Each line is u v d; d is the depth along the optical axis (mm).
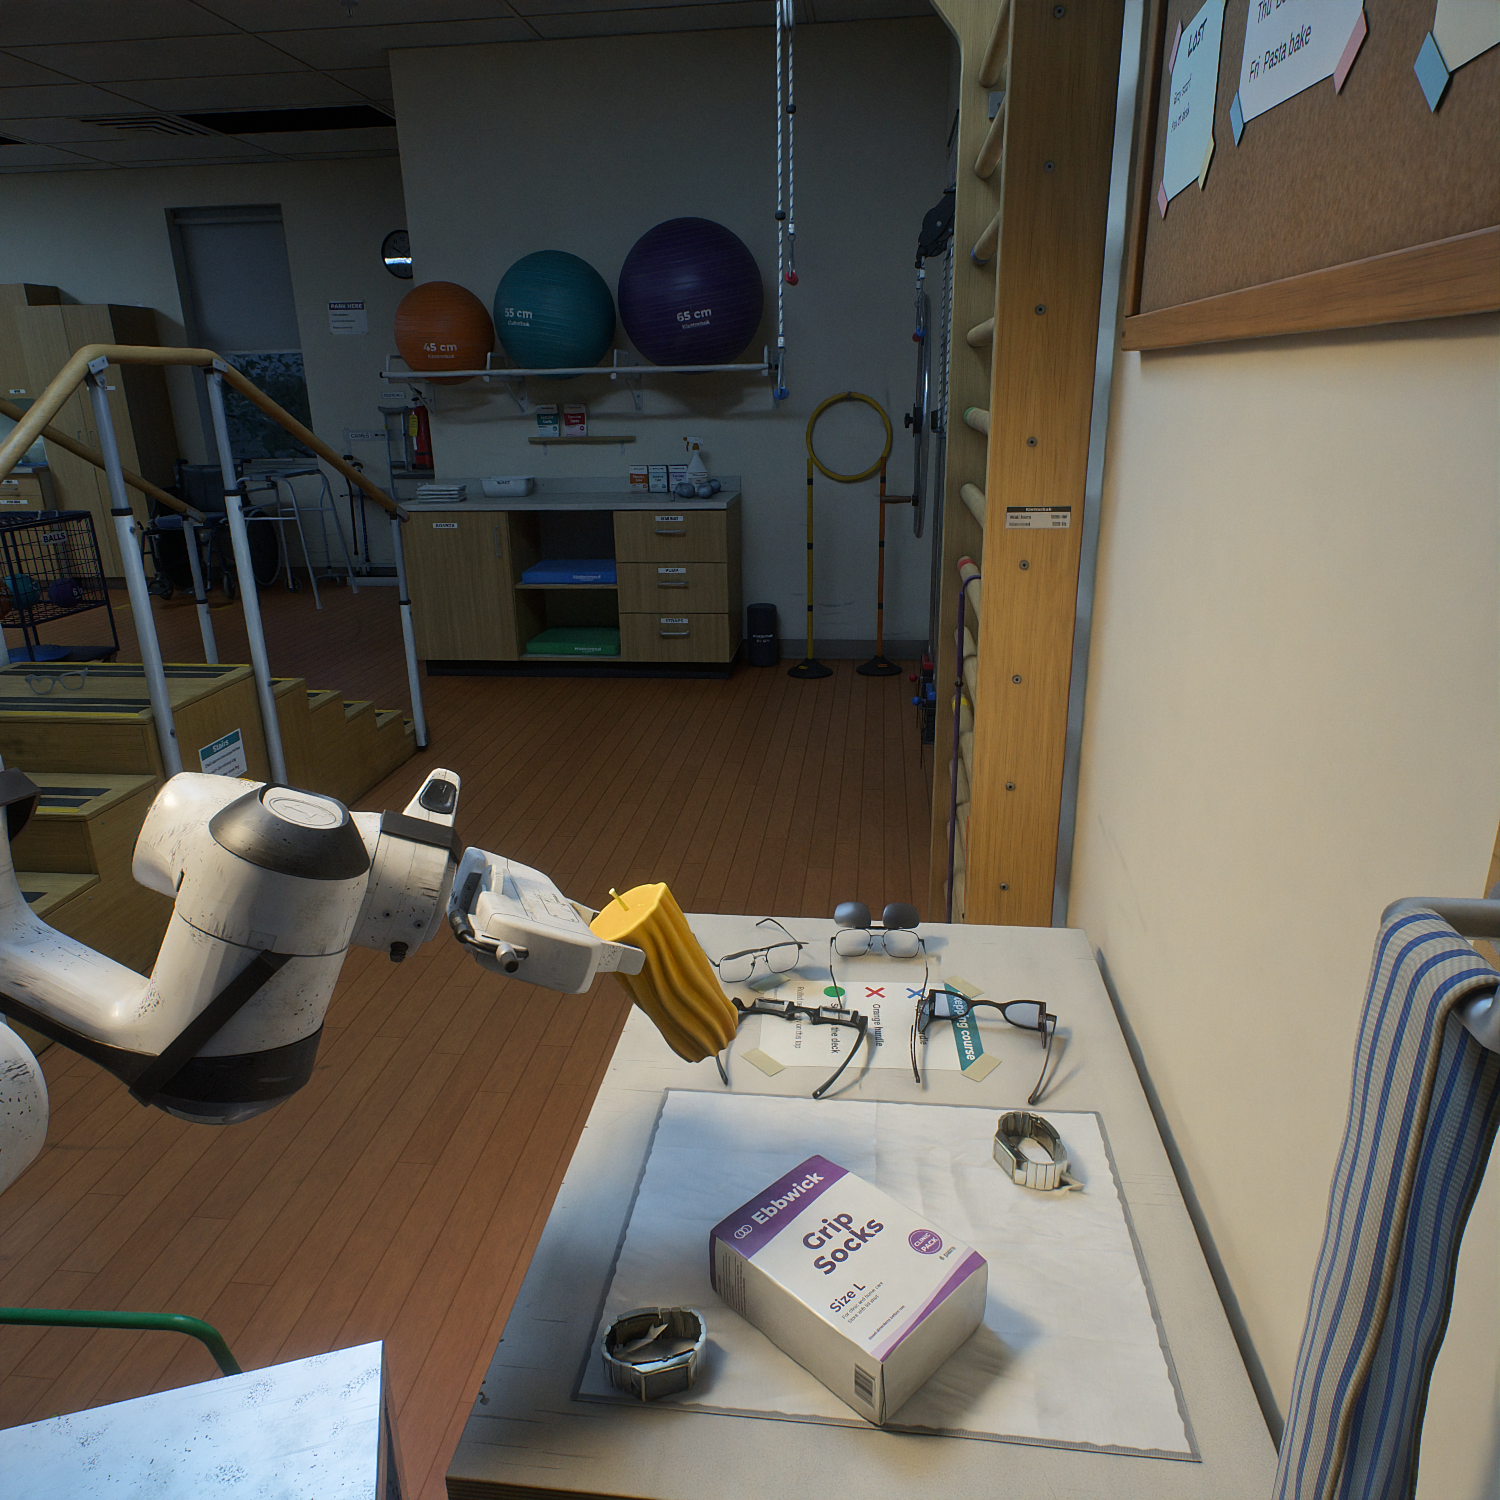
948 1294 682
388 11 4518
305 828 603
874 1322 663
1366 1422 464
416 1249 1840
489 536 5154
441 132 5099
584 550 5623
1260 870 738
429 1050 2390
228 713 3074
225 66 5239
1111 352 1253
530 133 5054
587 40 4904
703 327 4644
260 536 7933
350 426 7938
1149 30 1020
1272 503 729
